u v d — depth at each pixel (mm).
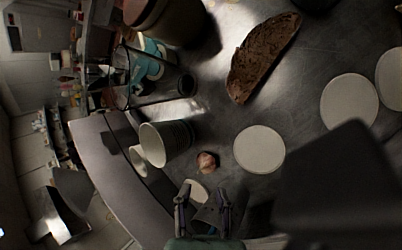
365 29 66
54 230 576
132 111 323
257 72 157
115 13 638
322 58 117
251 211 269
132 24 89
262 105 185
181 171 350
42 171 913
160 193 376
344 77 108
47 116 1208
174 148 207
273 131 186
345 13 69
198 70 203
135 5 73
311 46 116
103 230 1434
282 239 152
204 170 252
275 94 169
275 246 166
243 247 59
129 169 337
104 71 201
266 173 221
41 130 1002
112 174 285
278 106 174
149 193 347
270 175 228
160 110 290
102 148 293
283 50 134
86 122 275
